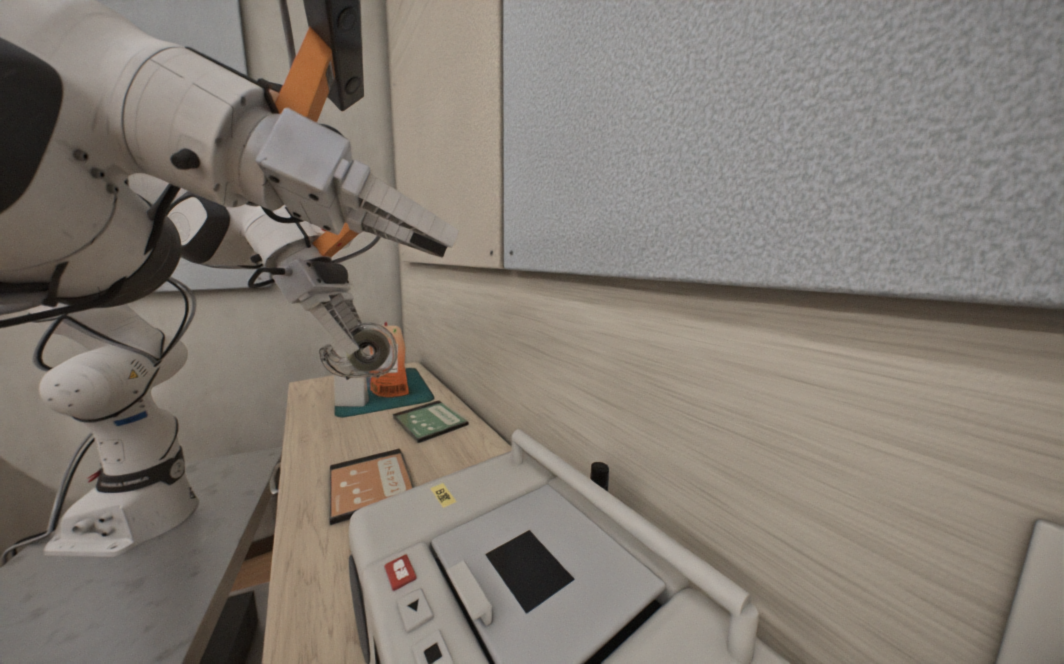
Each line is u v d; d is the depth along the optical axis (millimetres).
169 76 198
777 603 308
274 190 246
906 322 228
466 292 843
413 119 992
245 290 1159
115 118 196
